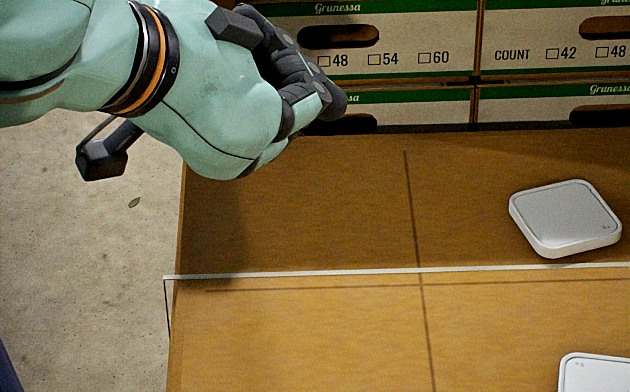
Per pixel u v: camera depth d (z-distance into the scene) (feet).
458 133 4.973
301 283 4.382
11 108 2.184
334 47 5.037
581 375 3.995
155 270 8.372
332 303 4.311
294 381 4.063
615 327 4.217
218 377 4.078
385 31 4.993
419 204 4.671
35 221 8.733
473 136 4.956
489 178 4.773
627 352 4.136
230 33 2.499
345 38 5.300
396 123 5.241
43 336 7.956
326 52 5.037
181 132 2.462
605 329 4.211
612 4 4.963
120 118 9.557
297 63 2.785
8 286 8.279
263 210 4.657
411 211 4.644
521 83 5.159
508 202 4.674
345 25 5.370
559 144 4.915
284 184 4.761
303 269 4.432
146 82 2.372
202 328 4.234
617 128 4.984
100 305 8.146
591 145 4.908
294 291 4.354
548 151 4.885
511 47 5.056
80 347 7.886
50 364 7.787
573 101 5.217
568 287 4.354
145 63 2.357
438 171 4.806
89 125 9.499
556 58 5.093
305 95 2.679
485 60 5.085
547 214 4.552
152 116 2.463
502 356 4.130
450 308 4.288
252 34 2.534
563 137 4.946
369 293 4.343
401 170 4.813
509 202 4.601
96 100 2.321
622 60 5.110
